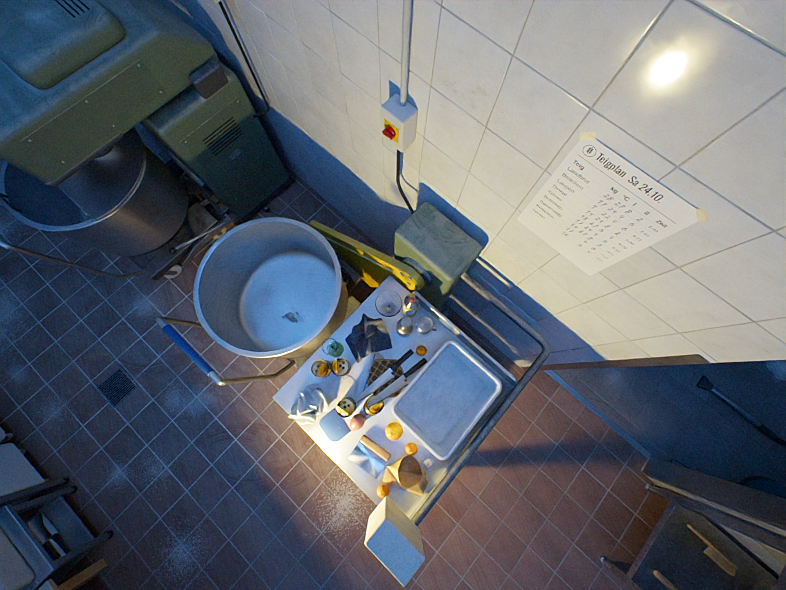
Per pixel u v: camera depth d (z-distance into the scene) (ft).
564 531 6.858
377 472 4.502
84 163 4.877
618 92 2.010
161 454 7.087
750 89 1.615
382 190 5.577
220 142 6.179
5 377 7.426
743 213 2.033
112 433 7.176
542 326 5.173
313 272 6.639
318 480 7.011
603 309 3.737
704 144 1.906
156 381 7.451
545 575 6.663
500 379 4.872
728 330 2.763
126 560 6.609
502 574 6.656
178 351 7.623
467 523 6.860
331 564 6.646
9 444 6.699
